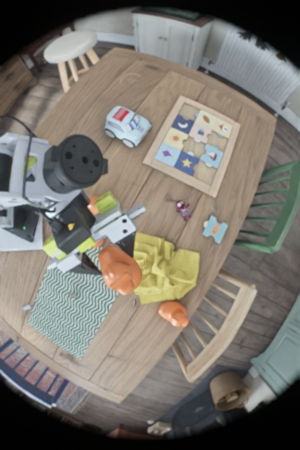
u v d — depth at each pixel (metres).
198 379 1.301
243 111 0.662
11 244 0.621
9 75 1.044
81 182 0.192
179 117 0.646
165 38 1.023
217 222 0.627
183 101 0.650
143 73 0.674
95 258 0.628
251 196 0.639
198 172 0.639
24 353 1.309
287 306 1.335
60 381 1.291
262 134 0.655
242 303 0.514
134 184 0.643
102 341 0.610
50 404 0.471
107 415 1.264
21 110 1.464
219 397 0.991
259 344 1.316
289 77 0.876
